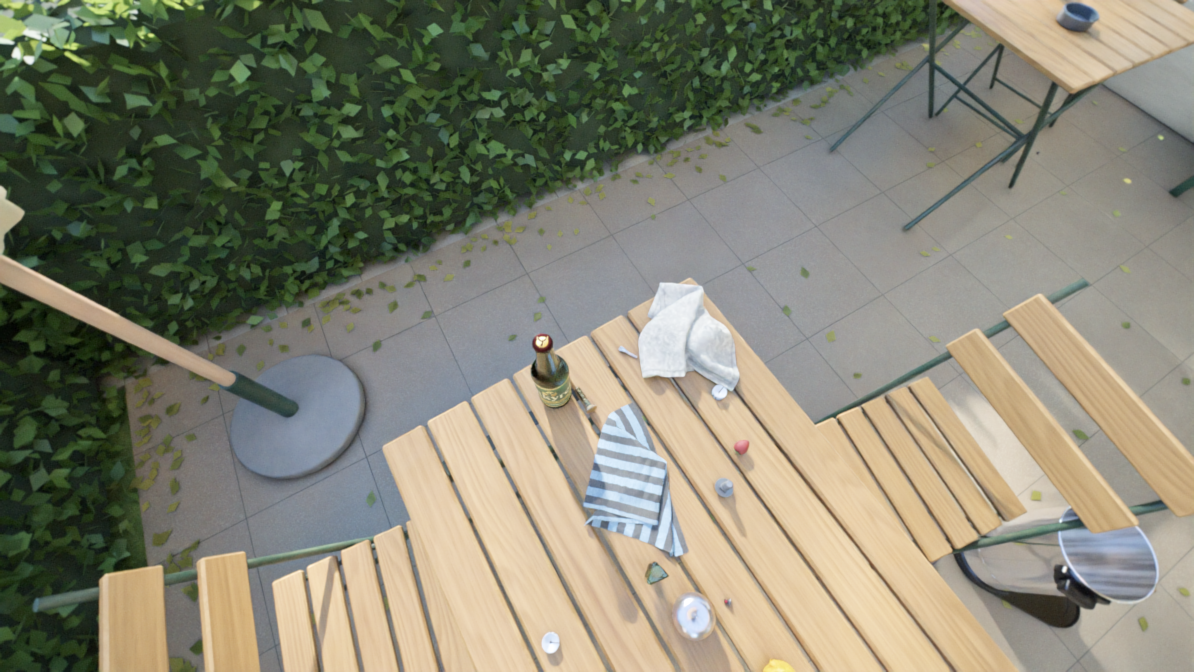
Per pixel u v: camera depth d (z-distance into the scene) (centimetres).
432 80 139.5
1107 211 200.7
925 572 72.0
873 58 246.1
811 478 78.3
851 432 111.1
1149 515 145.2
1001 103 231.5
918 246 191.6
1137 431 78.1
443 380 164.7
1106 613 133.3
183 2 97.8
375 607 94.6
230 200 137.2
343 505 146.0
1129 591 106.9
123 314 148.1
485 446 80.5
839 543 73.9
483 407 83.6
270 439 148.4
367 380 164.5
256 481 149.0
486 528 74.7
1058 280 184.5
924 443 109.9
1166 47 132.4
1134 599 103.1
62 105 101.2
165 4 97.0
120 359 154.0
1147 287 183.3
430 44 131.0
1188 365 168.3
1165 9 141.4
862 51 233.1
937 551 99.6
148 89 103.8
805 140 218.7
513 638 68.0
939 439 110.4
